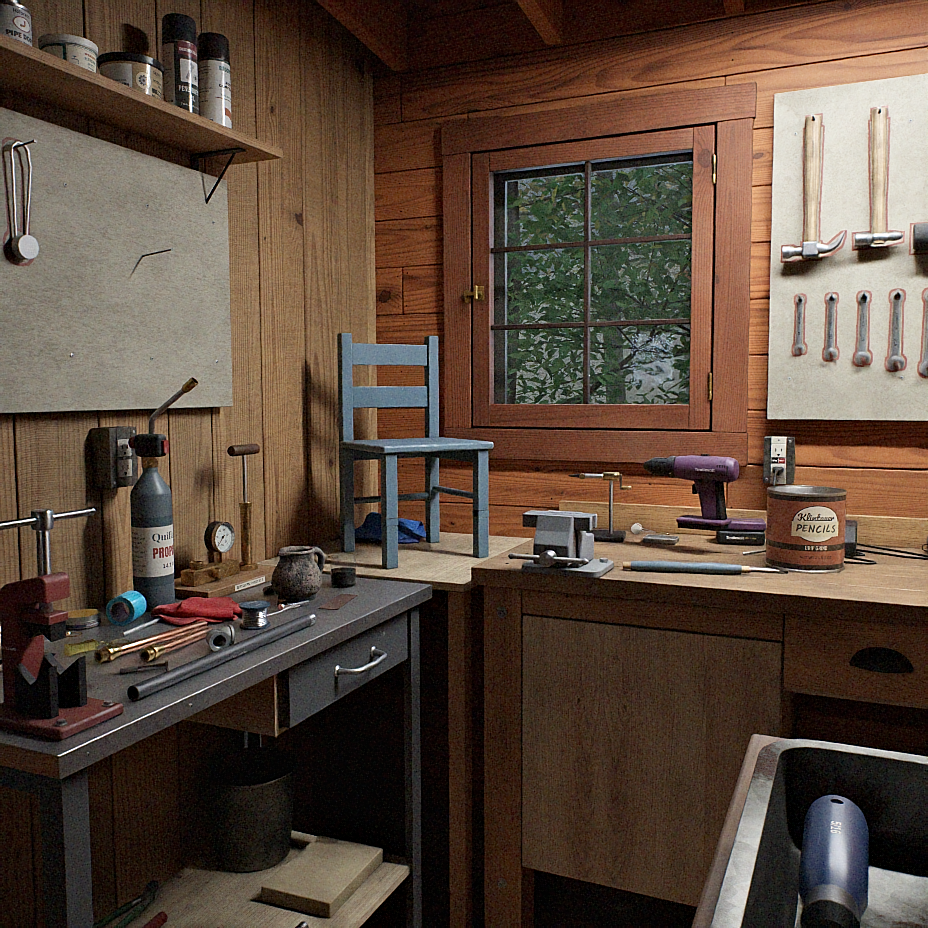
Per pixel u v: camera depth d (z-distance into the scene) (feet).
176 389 5.970
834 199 6.779
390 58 8.085
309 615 5.086
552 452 7.914
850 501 6.992
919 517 6.800
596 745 5.956
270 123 7.002
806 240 6.774
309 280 7.554
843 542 5.951
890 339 6.692
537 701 6.109
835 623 5.281
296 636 4.880
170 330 5.903
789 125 6.870
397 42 8.102
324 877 5.856
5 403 4.780
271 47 6.986
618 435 7.656
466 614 6.243
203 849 6.516
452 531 8.447
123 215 5.501
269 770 6.614
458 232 8.129
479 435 8.193
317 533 7.776
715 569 5.830
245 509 6.355
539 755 6.133
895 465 6.841
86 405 5.280
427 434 7.763
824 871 1.178
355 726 8.467
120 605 5.226
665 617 5.706
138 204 5.612
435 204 8.269
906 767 1.443
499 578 6.053
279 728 4.794
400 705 8.829
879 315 6.711
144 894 5.774
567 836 6.091
